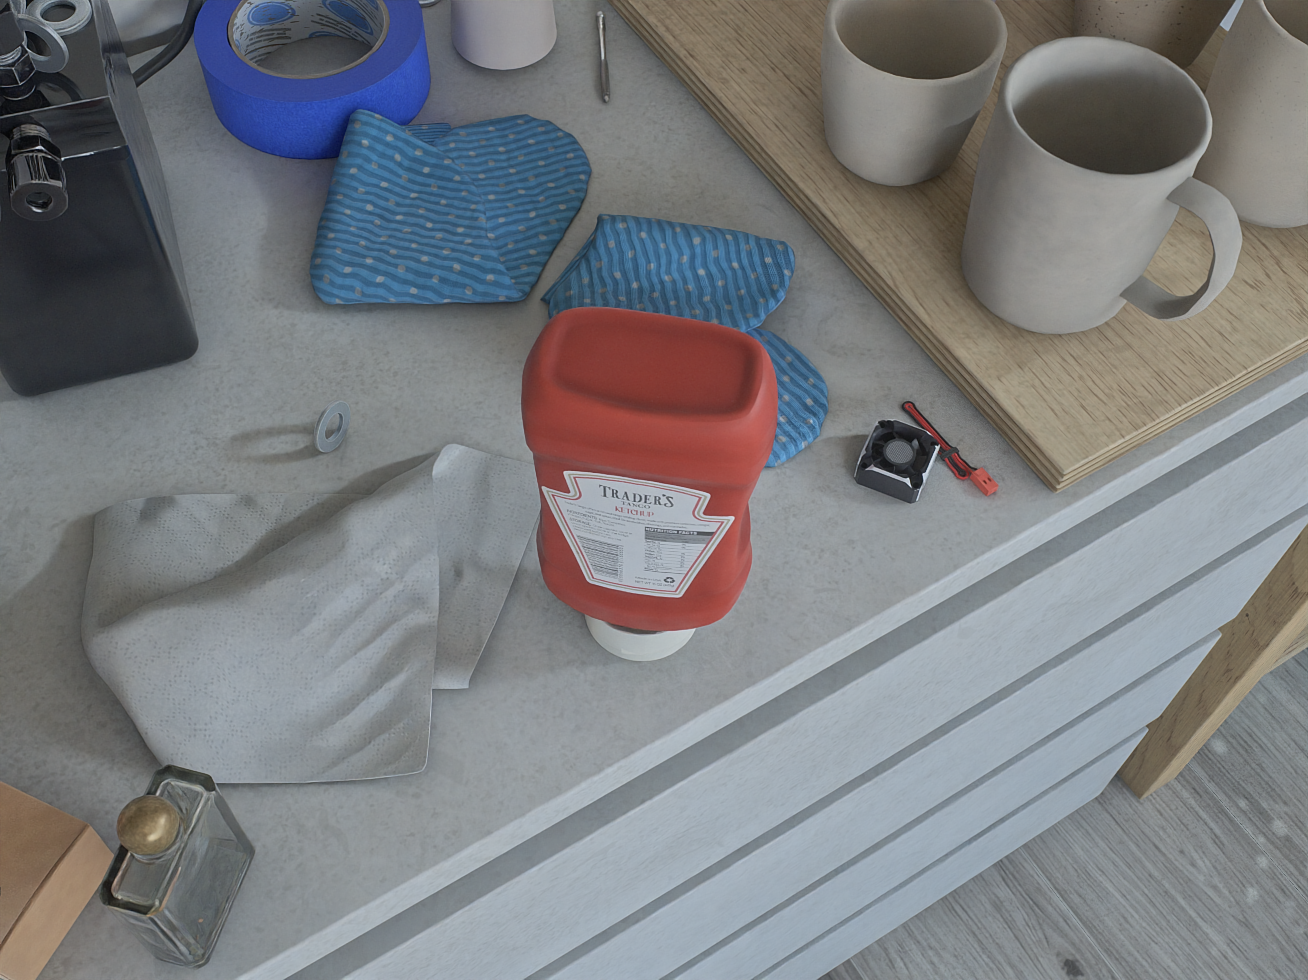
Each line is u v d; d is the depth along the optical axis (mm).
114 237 579
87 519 613
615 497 485
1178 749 1248
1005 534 621
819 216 705
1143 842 1323
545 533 522
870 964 1256
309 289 686
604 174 733
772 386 460
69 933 517
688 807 635
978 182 625
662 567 519
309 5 768
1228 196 692
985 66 645
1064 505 630
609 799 601
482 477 628
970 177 714
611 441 454
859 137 678
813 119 734
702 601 537
